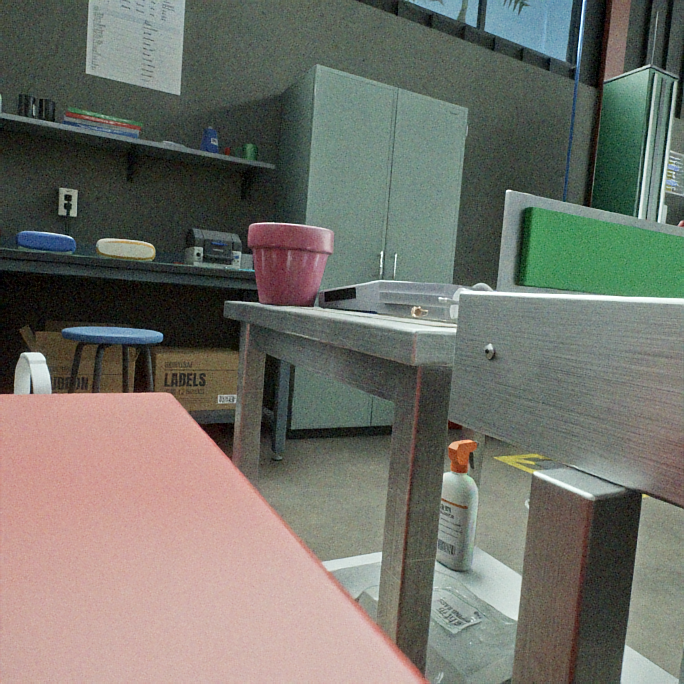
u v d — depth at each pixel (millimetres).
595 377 294
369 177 2729
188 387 2390
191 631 95
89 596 103
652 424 265
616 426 282
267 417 2450
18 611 97
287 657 91
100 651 88
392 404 2927
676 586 1513
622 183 3611
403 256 2867
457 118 2936
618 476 280
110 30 2536
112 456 187
